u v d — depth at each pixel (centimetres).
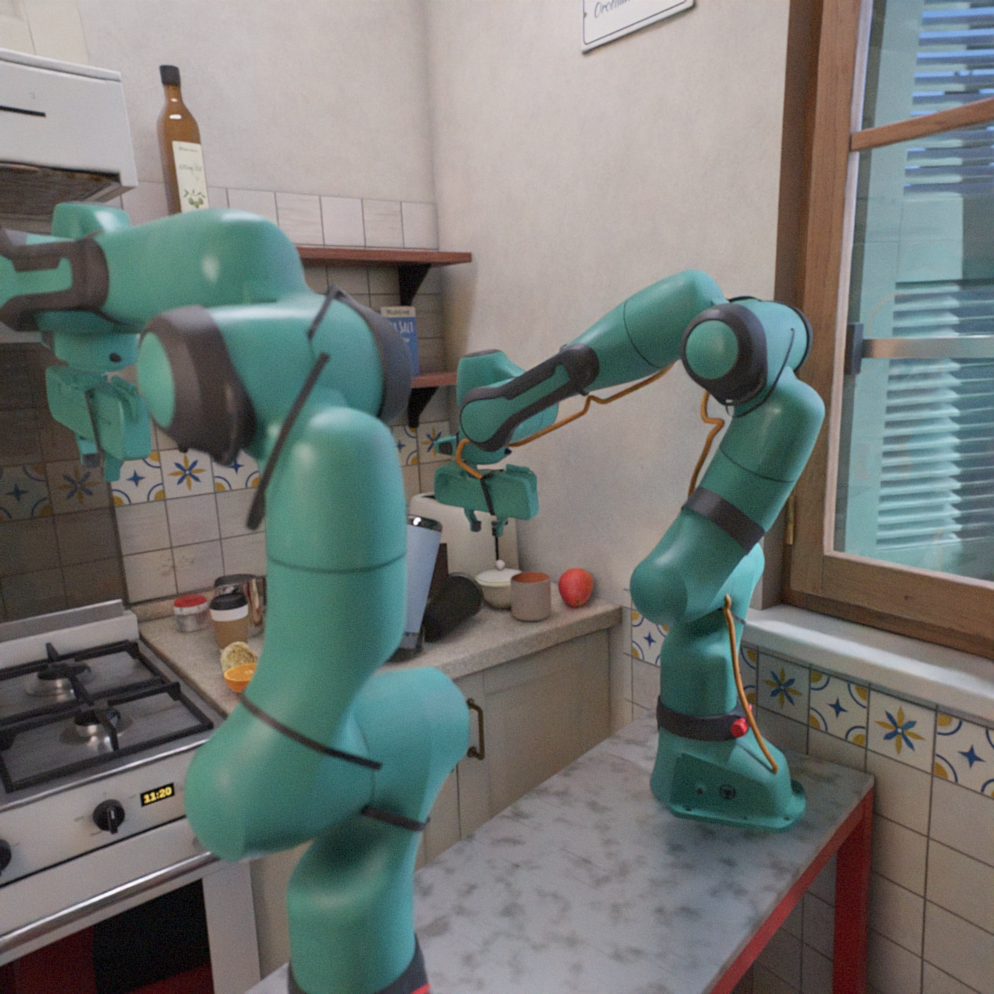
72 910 112.8
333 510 61.8
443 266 198.6
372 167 191.4
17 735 130.8
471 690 157.4
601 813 124.1
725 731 121.9
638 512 165.4
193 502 178.2
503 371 136.3
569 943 99.0
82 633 162.8
